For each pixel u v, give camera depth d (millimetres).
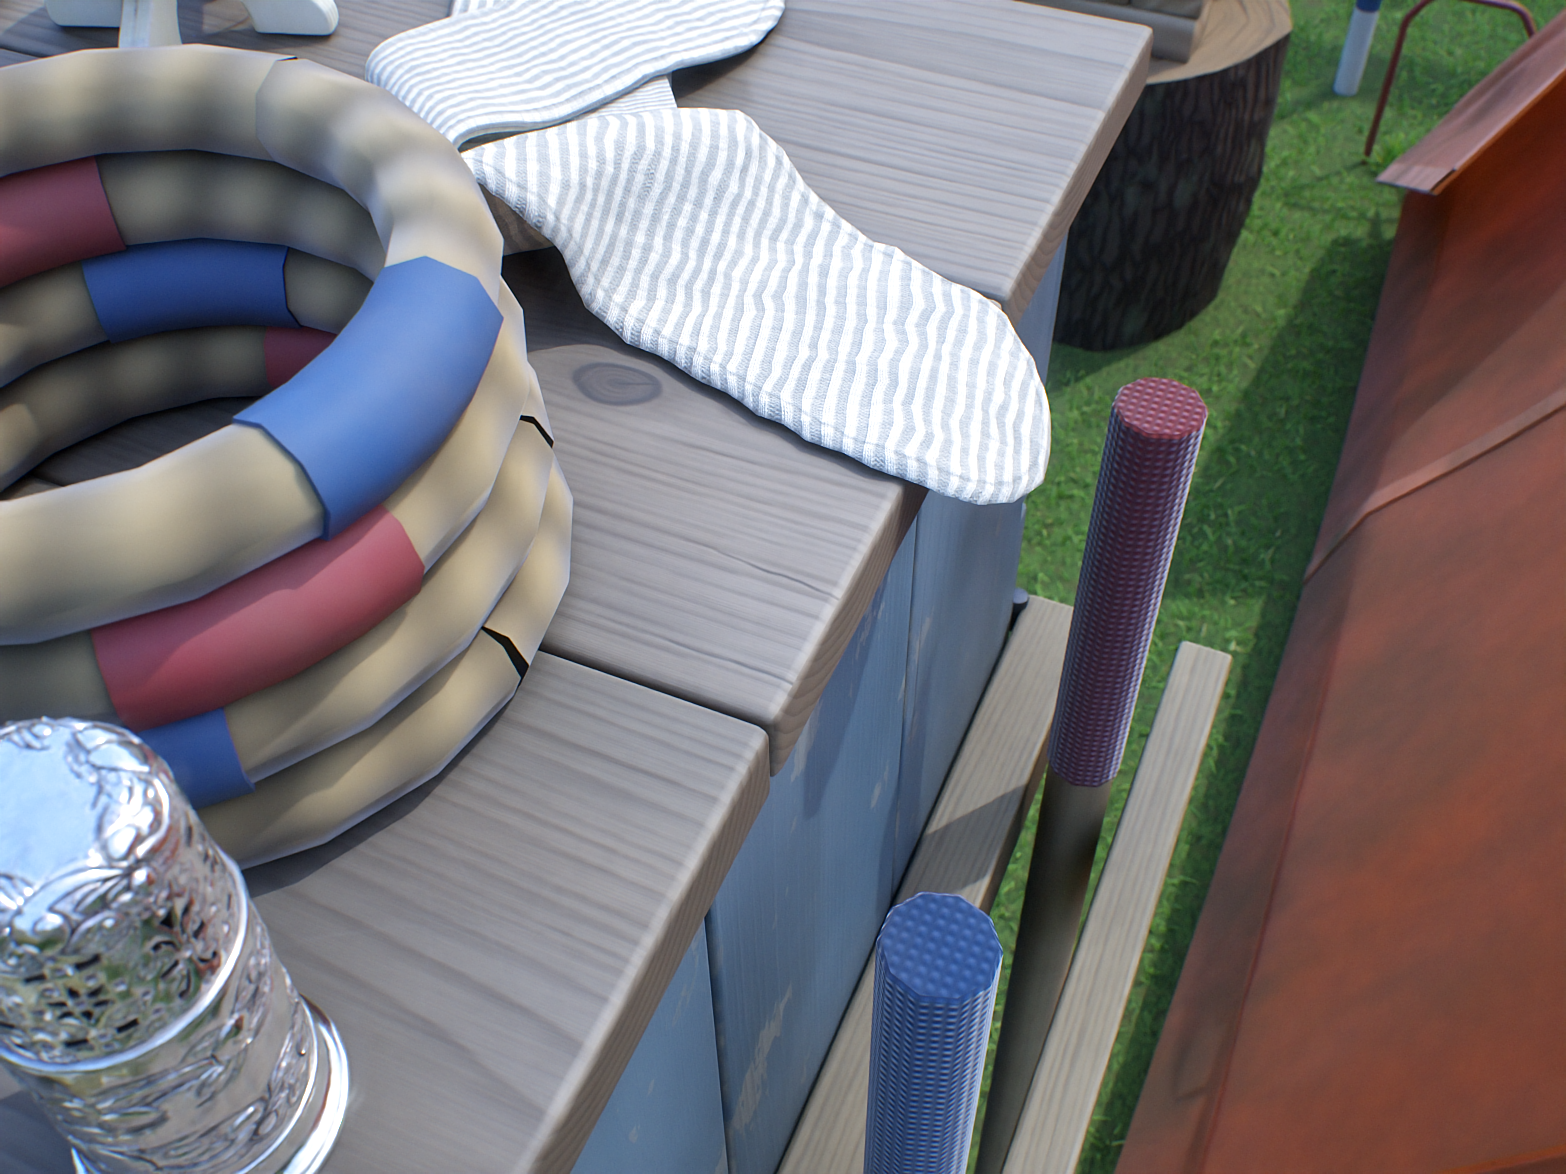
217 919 207
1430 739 1100
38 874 184
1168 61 1577
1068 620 661
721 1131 419
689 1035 359
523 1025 261
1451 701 1110
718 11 473
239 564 236
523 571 304
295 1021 236
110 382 349
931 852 584
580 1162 309
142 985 196
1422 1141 866
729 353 369
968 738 620
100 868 186
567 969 267
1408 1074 908
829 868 451
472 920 274
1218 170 1654
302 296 338
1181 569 1572
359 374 244
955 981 335
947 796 601
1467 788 1034
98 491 228
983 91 455
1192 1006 1166
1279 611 1533
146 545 226
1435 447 1394
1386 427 1502
